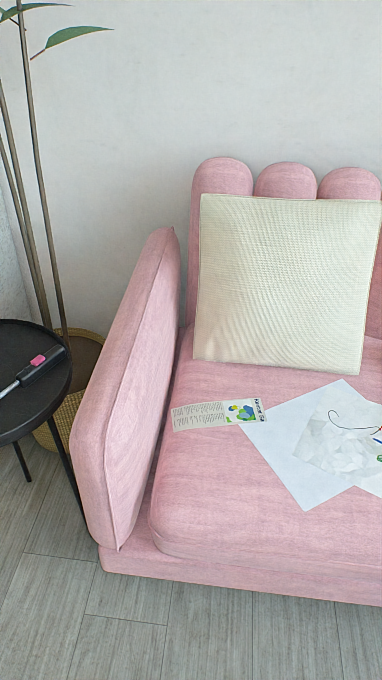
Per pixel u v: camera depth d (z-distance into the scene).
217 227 0.938
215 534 0.754
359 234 0.909
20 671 0.930
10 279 1.375
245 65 1.012
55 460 1.333
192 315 1.177
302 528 0.745
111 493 0.716
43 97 1.103
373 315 1.109
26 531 1.163
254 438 0.872
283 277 0.888
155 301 0.929
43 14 0.993
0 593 1.045
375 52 0.969
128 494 0.764
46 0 0.976
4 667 0.934
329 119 1.063
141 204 1.252
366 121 1.056
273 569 0.802
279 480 0.802
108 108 1.103
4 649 0.959
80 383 1.240
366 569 0.759
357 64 0.986
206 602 1.044
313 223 0.896
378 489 0.790
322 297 0.904
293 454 0.843
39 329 0.933
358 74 0.998
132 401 0.729
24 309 1.492
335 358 0.974
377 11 0.923
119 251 1.354
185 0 0.949
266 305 0.907
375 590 0.836
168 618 1.016
